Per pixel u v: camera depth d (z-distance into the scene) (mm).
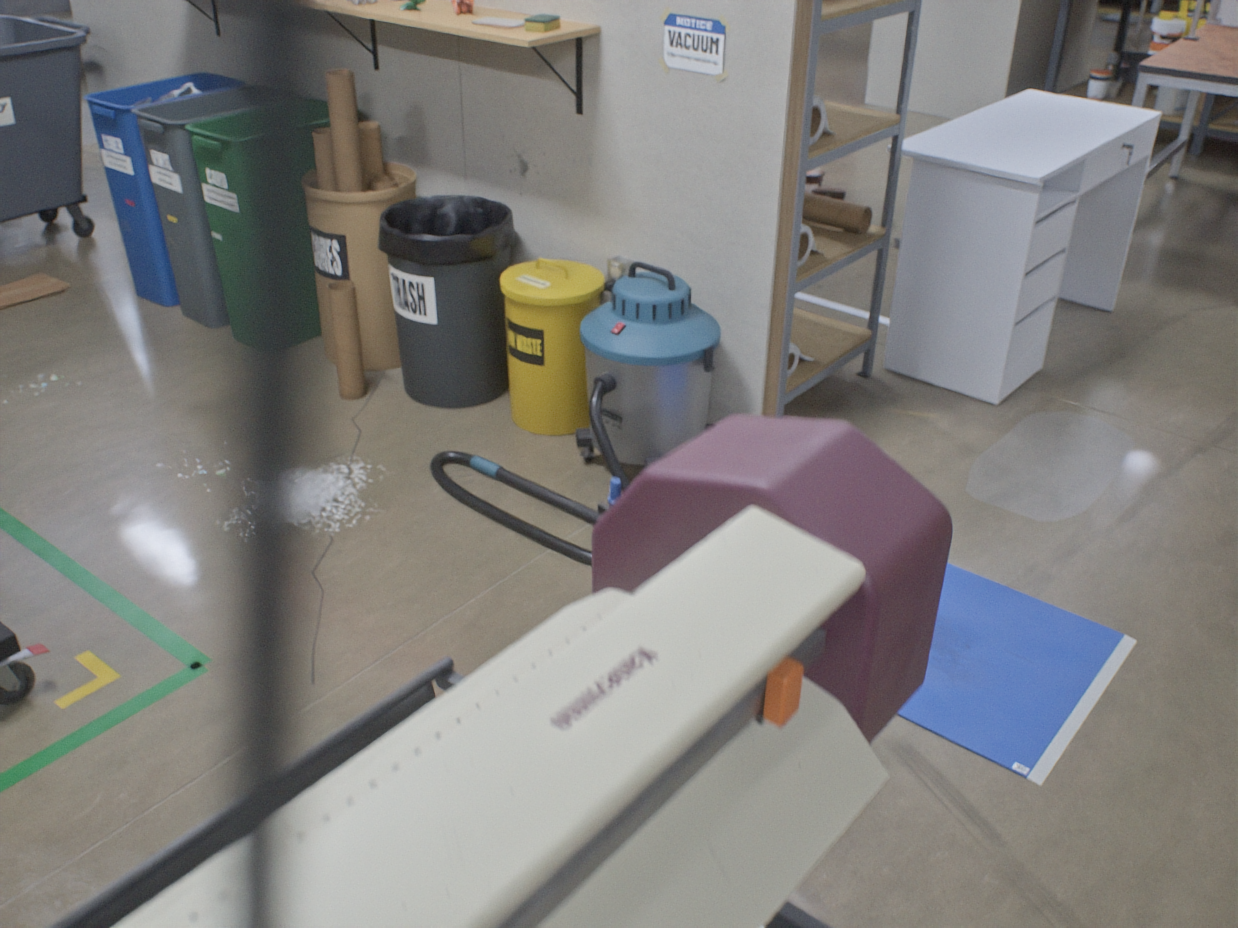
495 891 717
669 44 3108
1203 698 2582
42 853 2163
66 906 2062
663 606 951
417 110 3836
